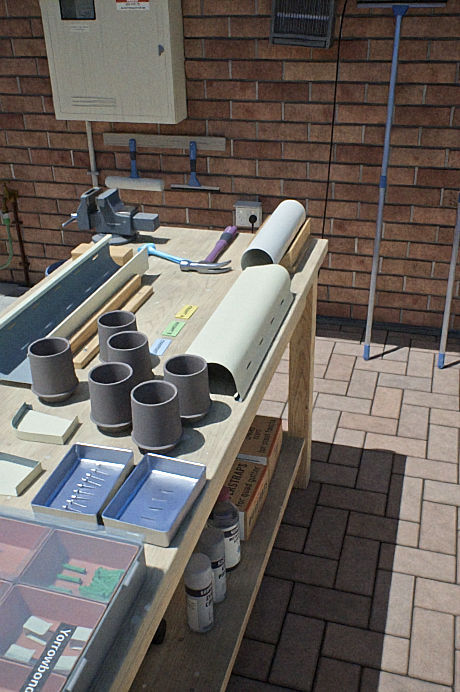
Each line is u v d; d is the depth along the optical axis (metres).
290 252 1.866
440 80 2.869
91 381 1.227
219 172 3.331
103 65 3.100
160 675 1.580
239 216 3.353
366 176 3.140
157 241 2.135
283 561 2.157
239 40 3.024
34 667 0.770
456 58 2.816
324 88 3.016
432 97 2.909
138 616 0.918
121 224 2.094
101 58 3.088
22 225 3.810
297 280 1.852
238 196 3.362
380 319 3.447
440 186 3.069
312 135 3.124
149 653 1.631
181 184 3.348
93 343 1.541
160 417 1.167
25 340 1.534
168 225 3.544
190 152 3.249
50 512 1.059
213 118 3.227
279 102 3.107
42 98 3.422
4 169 3.668
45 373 1.322
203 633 1.676
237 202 3.344
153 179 3.369
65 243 3.773
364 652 1.869
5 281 4.025
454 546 2.195
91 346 1.529
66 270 1.676
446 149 2.992
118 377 1.296
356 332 3.449
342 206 3.236
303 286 1.818
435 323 3.372
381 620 1.958
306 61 2.994
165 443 1.193
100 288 1.633
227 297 1.609
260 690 1.781
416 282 3.306
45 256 3.856
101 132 3.412
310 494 2.420
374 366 3.159
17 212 3.771
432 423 2.769
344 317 3.510
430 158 3.024
